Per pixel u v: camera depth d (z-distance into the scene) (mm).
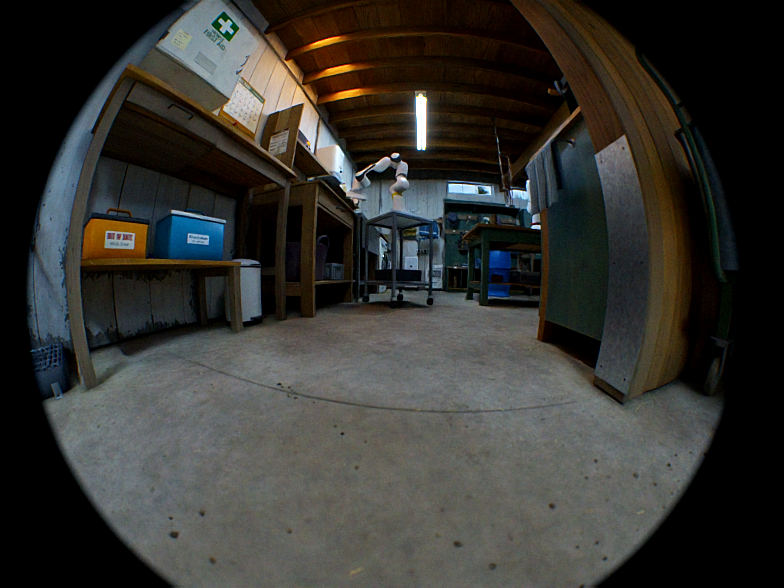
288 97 1342
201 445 209
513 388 436
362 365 605
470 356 669
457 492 188
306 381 486
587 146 372
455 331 1004
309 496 179
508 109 1807
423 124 2205
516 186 3687
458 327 1086
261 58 822
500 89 1483
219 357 555
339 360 635
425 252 4117
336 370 562
